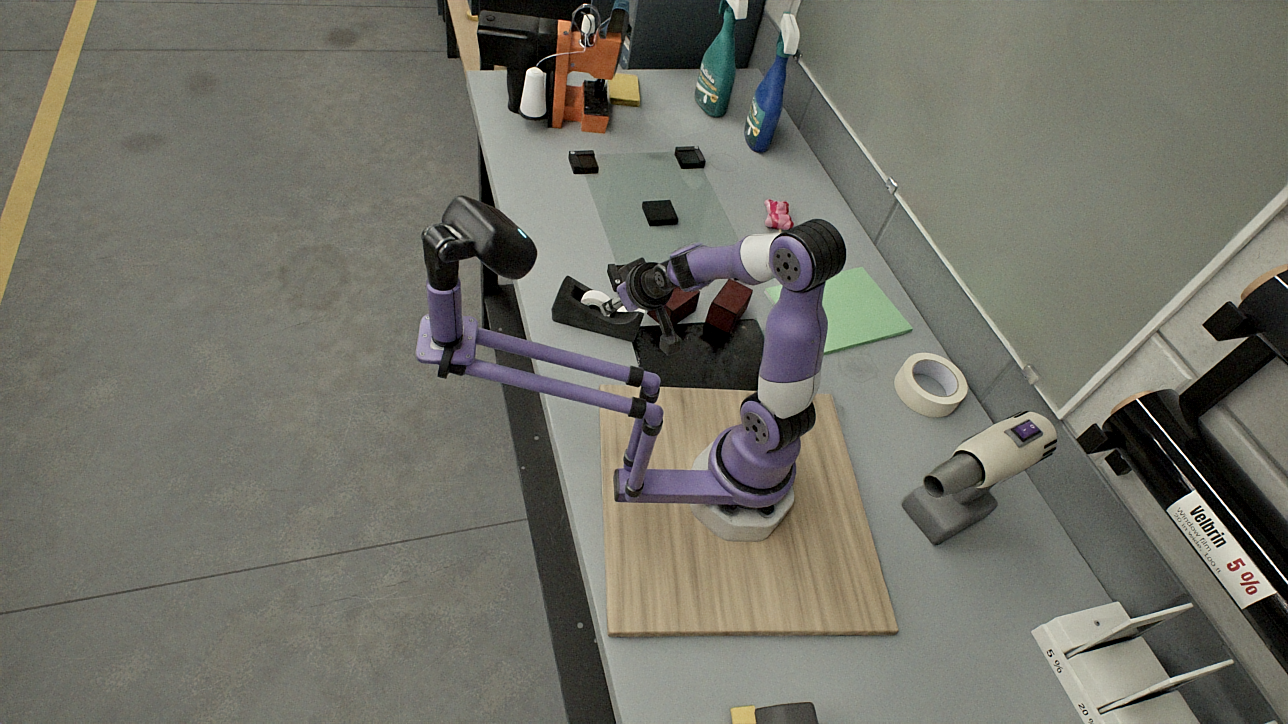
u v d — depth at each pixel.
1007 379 1.238
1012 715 0.962
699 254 0.901
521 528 1.994
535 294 1.303
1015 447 0.973
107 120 2.775
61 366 2.100
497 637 1.807
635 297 1.051
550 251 1.378
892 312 1.395
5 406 1.999
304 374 2.201
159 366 2.146
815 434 1.178
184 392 2.105
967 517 1.083
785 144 1.718
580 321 1.250
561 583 1.687
